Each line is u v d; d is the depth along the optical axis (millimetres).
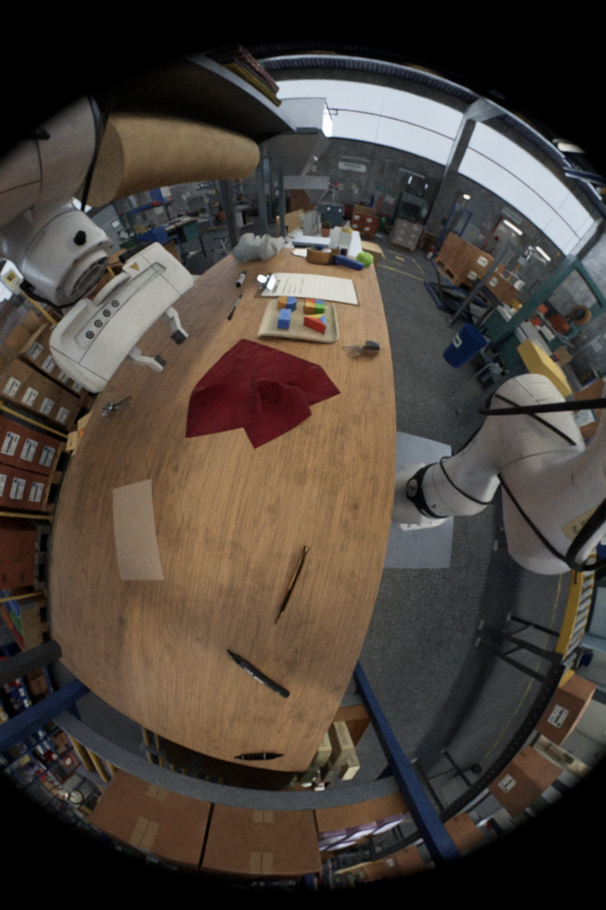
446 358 1521
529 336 742
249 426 297
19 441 630
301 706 170
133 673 164
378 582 235
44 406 825
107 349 112
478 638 794
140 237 1045
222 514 260
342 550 249
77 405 1210
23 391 584
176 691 164
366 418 306
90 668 144
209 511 261
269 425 297
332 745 246
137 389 324
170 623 208
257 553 247
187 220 1451
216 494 268
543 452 92
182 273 140
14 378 468
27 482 737
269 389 302
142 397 317
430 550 396
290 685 184
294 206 3073
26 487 727
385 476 279
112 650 173
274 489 272
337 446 291
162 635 199
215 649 200
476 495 200
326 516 262
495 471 180
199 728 136
